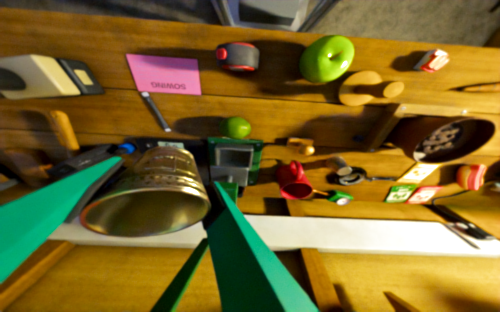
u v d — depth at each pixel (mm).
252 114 339
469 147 289
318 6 499
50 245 337
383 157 414
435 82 296
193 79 293
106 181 63
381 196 522
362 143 385
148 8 826
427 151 301
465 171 411
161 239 361
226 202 79
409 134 295
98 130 367
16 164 402
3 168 618
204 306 283
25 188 542
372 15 839
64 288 294
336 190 496
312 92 309
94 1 811
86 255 351
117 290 297
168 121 351
